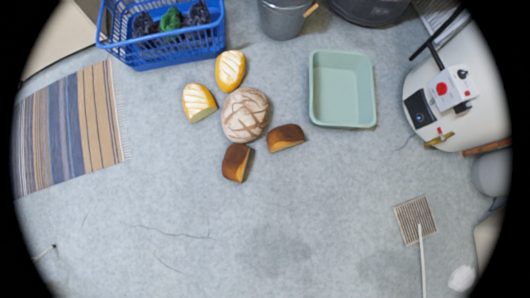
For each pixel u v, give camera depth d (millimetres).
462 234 968
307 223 986
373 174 1028
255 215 993
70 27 968
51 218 982
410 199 1004
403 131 1068
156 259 954
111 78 1118
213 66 1133
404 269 943
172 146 1053
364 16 1076
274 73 1126
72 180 1020
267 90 1108
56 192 1007
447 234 970
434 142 843
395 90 1111
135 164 1036
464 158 1042
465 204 997
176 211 996
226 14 1197
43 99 1100
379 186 1017
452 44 735
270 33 1119
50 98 1101
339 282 936
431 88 764
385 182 1020
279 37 1128
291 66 1133
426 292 919
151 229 980
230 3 1214
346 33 1175
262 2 917
